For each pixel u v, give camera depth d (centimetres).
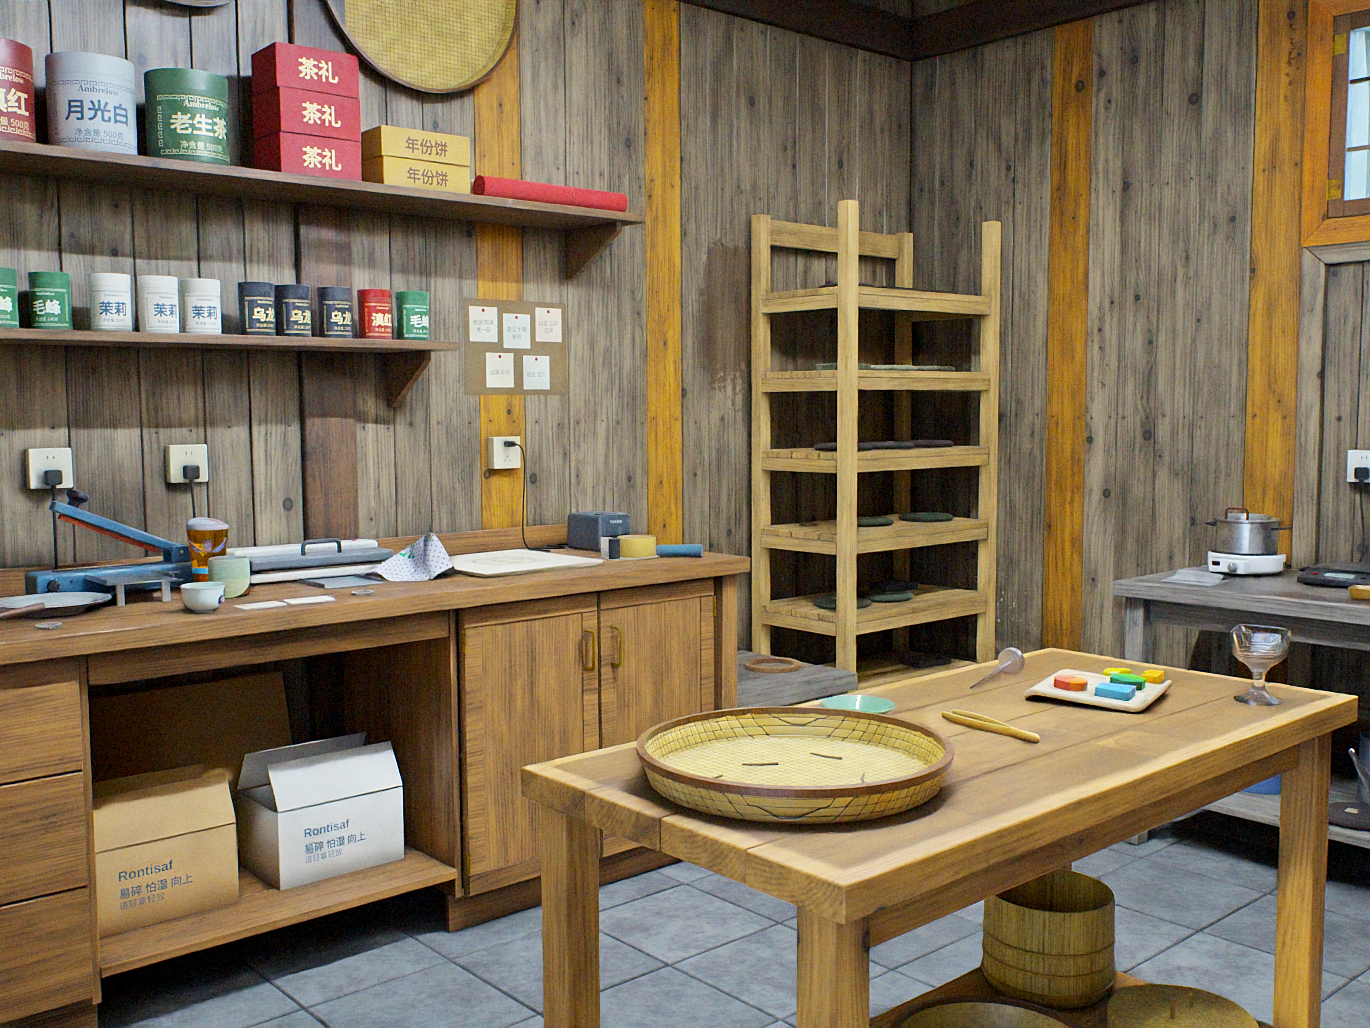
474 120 350.6
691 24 398.5
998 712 193.9
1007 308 443.2
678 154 398.2
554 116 367.4
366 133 311.0
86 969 239.3
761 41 418.1
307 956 284.7
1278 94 370.6
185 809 267.5
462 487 354.9
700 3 396.9
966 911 307.6
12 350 279.1
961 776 160.7
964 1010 208.0
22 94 256.9
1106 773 161.6
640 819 148.0
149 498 299.9
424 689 298.4
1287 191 370.3
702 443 411.9
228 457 311.6
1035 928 213.8
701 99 402.9
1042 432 435.8
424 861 297.7
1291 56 367.2
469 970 277.6
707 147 405.8
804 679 378.0
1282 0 368.1
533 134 363.2
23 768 230.1
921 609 418.7
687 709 333.9
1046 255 430.5
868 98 453.3
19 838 230.4
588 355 380.2
